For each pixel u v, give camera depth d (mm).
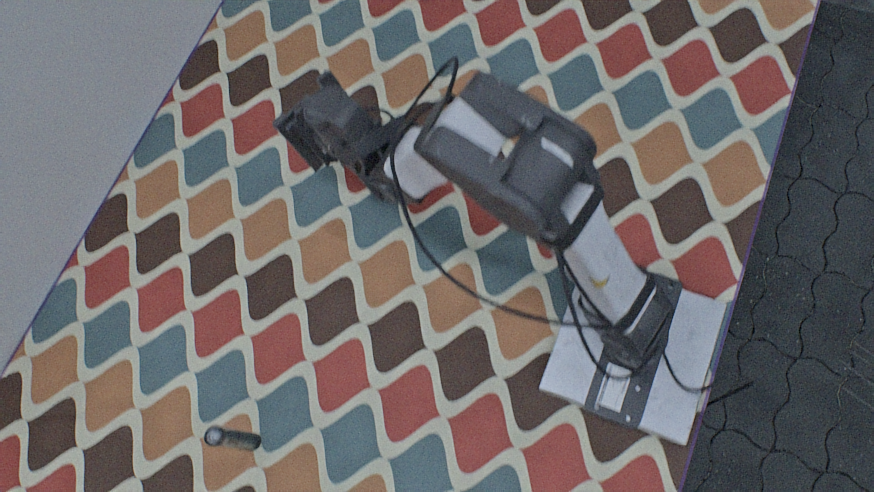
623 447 814
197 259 985
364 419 869
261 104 1066
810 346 1529
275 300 945
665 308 719
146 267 992
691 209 906
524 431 836
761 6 1000
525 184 523
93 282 996
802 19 983
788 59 964
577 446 822
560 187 533
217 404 904
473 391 862
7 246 906
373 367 892
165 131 1074
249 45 1111
